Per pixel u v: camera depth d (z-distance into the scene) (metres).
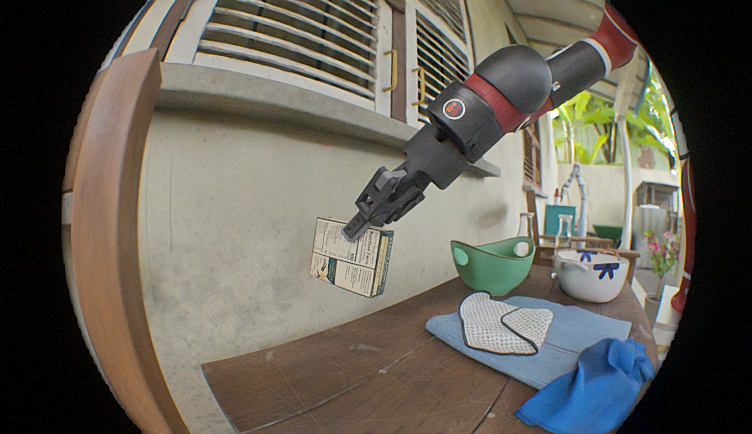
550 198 3.456
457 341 0.342
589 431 0.112
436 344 0.359
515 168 1.562
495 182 1.234
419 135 0.298
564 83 0.335
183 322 0.302
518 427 0.167
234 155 0.360
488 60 0.259
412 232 0.716
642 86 1.583
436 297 0.568
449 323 0.395
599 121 4.720
